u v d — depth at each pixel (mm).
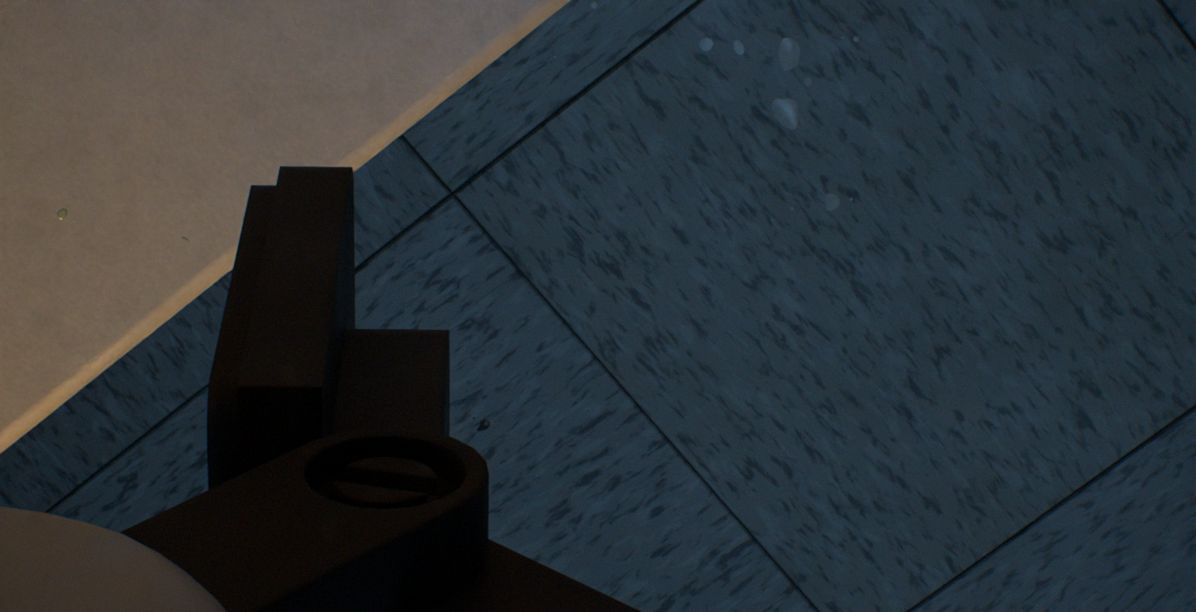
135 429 1494
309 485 185
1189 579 1537
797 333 1483
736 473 1510
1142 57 1434
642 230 1462
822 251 1467
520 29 481
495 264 1466
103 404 1489
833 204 1457
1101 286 1477
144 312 496
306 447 186
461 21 479
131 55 480
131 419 1492
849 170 1452
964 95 1440
